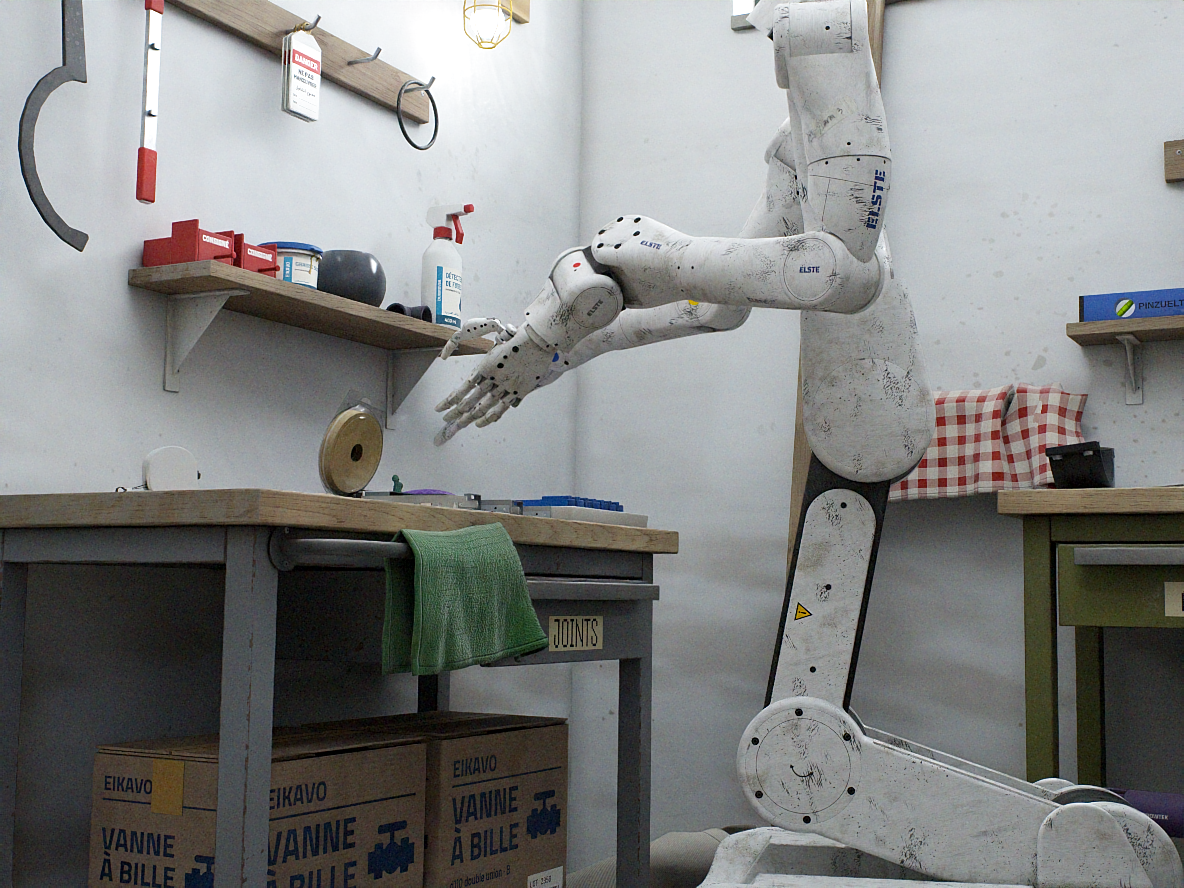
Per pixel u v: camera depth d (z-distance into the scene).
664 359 3.088
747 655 2.940
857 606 1.817
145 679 2.083
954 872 1.734
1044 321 2.729
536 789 2.241
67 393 1.980
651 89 3.163
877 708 2.807
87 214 2.021
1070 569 2.203
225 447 2.238
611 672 3.078
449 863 2.037
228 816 1.572
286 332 2.369
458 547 1.776
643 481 3.084
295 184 2.400
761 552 2.947
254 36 2.297
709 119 3.092
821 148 1.683
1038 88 2.775
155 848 1.756
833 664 1.815
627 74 3.194
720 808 2.937
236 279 2.051
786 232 2.177
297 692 2.361
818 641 1.821
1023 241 2.761
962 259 2.812
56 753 1.944
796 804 1.772
